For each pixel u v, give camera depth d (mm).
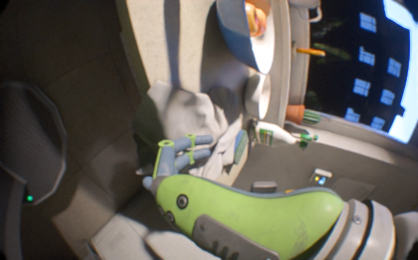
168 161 111
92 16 501
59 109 538
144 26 119
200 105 227
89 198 779
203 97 223
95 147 801
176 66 177
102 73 726
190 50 189
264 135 498
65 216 581
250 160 807
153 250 735
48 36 320
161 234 837
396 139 231
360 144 386
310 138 406
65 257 464
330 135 485
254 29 198
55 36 361
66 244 524
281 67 418
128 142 1032
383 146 303
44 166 357
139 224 909
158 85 157
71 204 641
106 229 863
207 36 210
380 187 300
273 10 306
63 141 445
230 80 315
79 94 633
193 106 220
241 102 404
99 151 831
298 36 376
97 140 807
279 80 452
